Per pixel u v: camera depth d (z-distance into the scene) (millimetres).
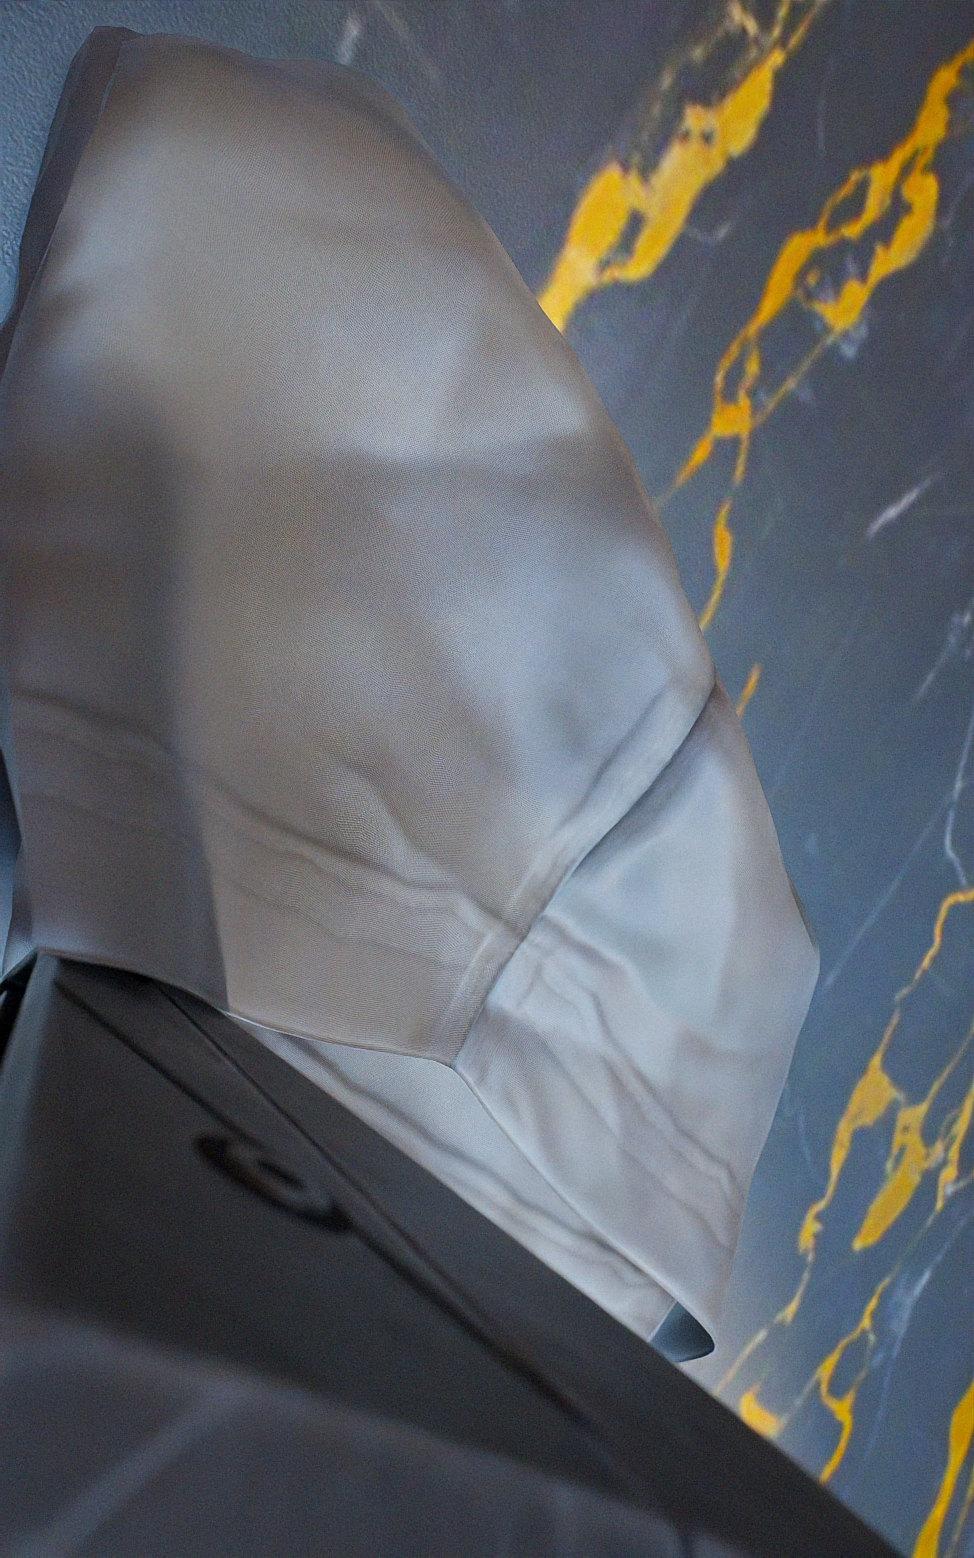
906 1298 251
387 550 133
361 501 130
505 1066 151
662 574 144
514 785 146
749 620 209
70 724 87
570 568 143
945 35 215
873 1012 236
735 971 159
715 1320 191
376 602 132
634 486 144
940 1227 254
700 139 192
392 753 133
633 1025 161
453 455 136
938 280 222
